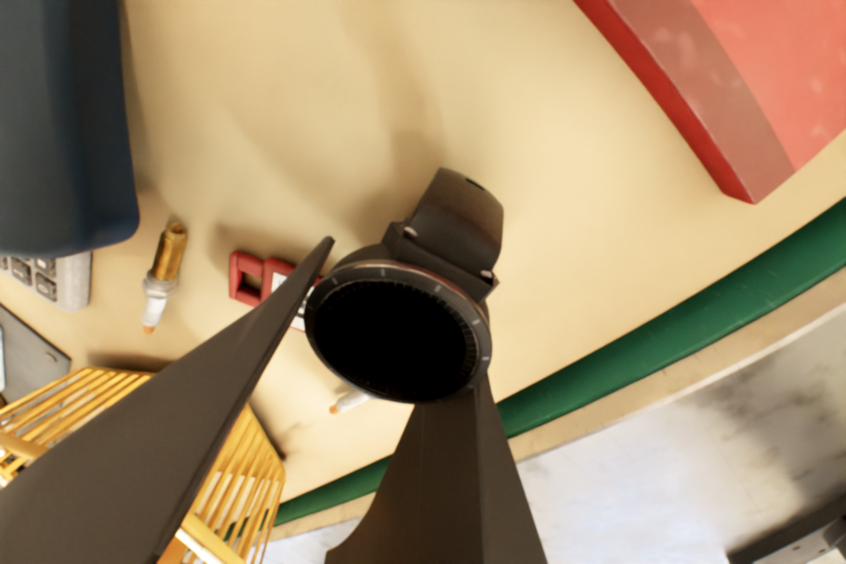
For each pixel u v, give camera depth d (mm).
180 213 134
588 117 98
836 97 71
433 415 91
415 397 81
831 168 93
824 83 70
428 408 95
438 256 61
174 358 186
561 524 176
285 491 258
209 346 50
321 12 92
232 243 138
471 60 94
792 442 123
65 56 76
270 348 57
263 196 125
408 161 112
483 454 69
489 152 107
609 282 125
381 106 104
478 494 64
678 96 80
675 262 118
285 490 257
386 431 193
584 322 136
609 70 91
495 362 154
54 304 159
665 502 155
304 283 69
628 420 125
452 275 61
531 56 92
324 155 114
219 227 135
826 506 149
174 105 111
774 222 105
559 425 146
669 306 127
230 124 112
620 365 146
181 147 119
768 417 116
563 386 163
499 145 106
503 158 107
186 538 119
